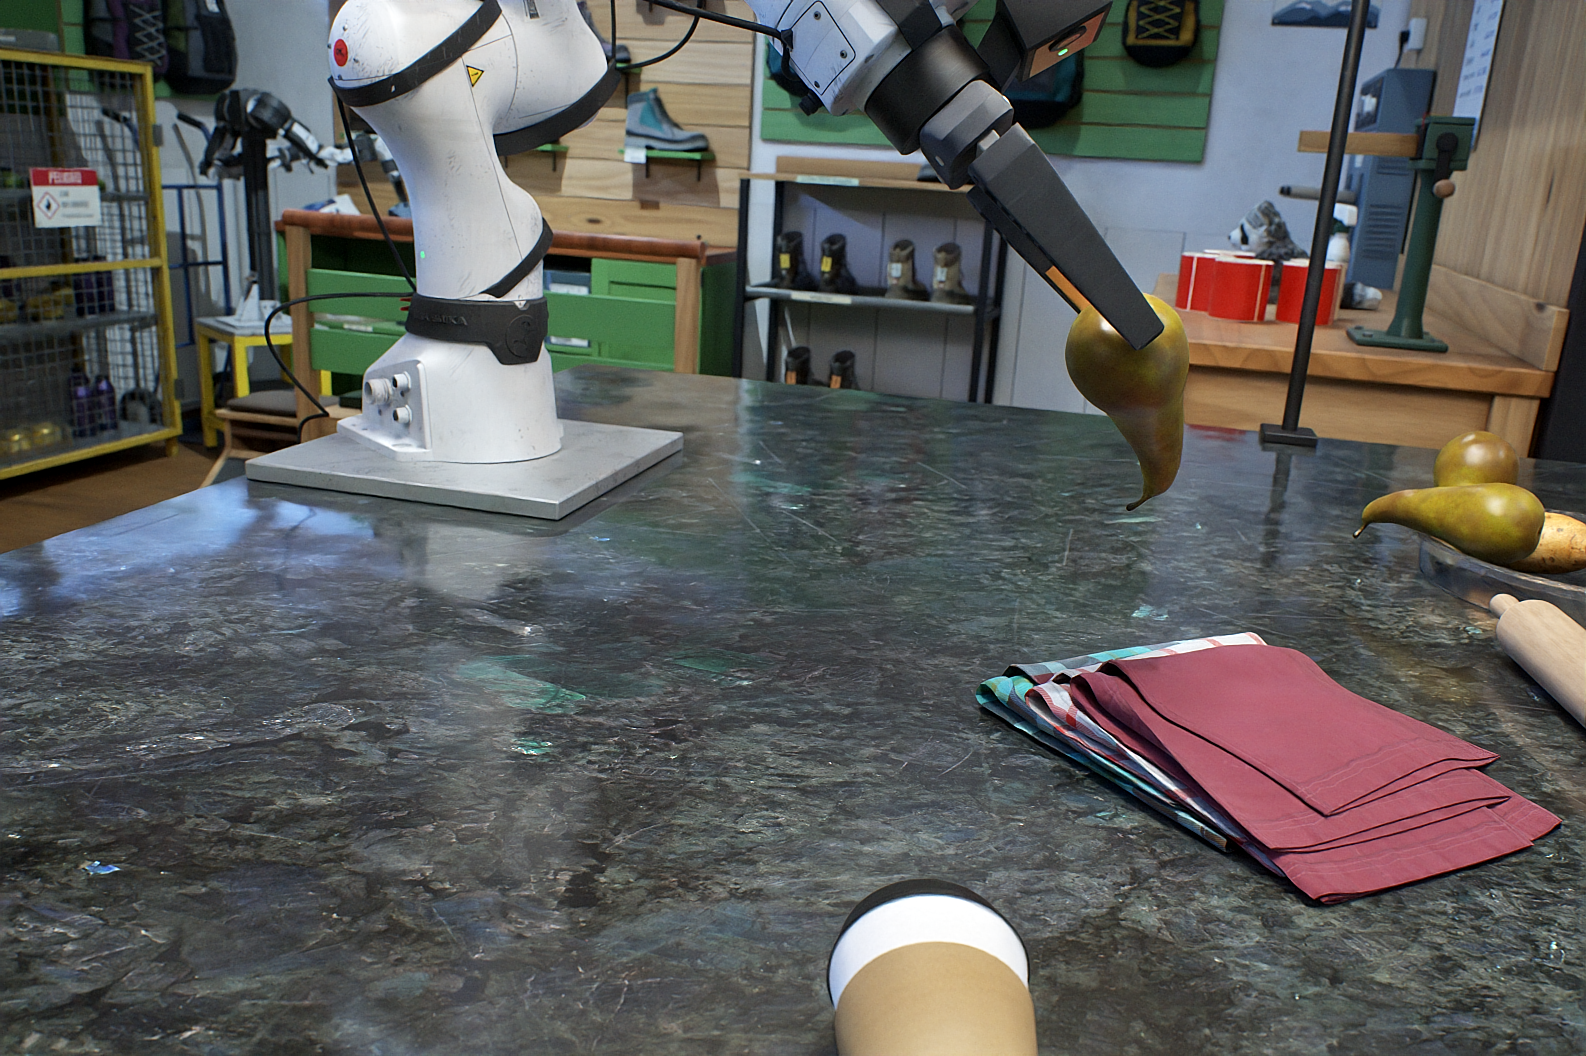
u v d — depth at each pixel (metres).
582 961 0.462
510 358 1.098
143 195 4.102
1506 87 2.372
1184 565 0.981
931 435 1.405
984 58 0.617
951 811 0.585
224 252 4.750
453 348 1.086
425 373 1.084
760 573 0.905
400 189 4.382
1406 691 0.757
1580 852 0.580
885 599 0.865
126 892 0.487
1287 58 3.833
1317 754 0.615
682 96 4.395
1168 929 0.502
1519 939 0.509
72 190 3.805
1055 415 1.564
